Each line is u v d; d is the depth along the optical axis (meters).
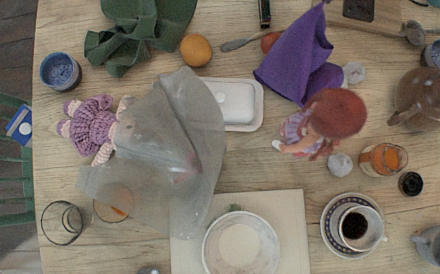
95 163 0.669
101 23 0.747
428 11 0.761
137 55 0.684
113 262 0.673
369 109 0.723
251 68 0.735
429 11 0.761
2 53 1.531
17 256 1.393
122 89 0.725
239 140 0.711
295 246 0.677
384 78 0.734
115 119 0.665
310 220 0.689
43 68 0.681
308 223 0.692
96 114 0.669
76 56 0.736
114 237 0.681
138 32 0.671
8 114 1.487
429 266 0.674
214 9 0.754
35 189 0.693
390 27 0.733
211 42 0.742
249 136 0.713
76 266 0.671
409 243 0.682
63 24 0.747
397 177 0.703
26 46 1.536
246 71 0.734
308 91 0.637
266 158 0.706
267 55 0.651
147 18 0.677
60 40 0.741
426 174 0.704
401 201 0.695
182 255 0.672
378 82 0.732
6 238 1.404
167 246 0.679
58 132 0.676
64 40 0.741
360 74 0.684
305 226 0.683
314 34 0.511
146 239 0.681
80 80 0.711
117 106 0.720
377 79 0.733
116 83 0.727
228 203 0.688
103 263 0.673
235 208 0.687
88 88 0.725
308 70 0.563
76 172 0.699
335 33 0.748
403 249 0.680
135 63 0.692
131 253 0.676
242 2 0.757
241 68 0.734
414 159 0.708
